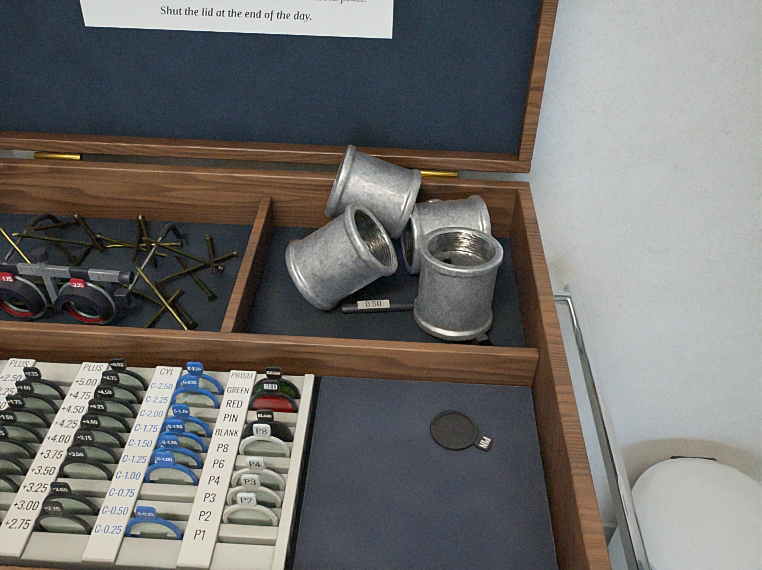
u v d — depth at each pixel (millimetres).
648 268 919
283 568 448
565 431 480
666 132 790
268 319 651
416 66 685
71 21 677
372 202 654
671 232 880
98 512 478
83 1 665
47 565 456
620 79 753
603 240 894
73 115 733
